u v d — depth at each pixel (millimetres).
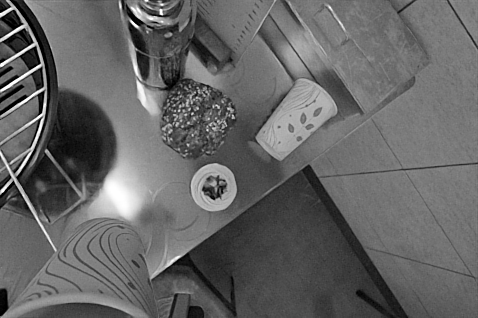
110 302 129
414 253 972
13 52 355
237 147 532
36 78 345
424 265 962
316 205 1343
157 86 500
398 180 843
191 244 504
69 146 485
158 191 503
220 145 514
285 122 487
